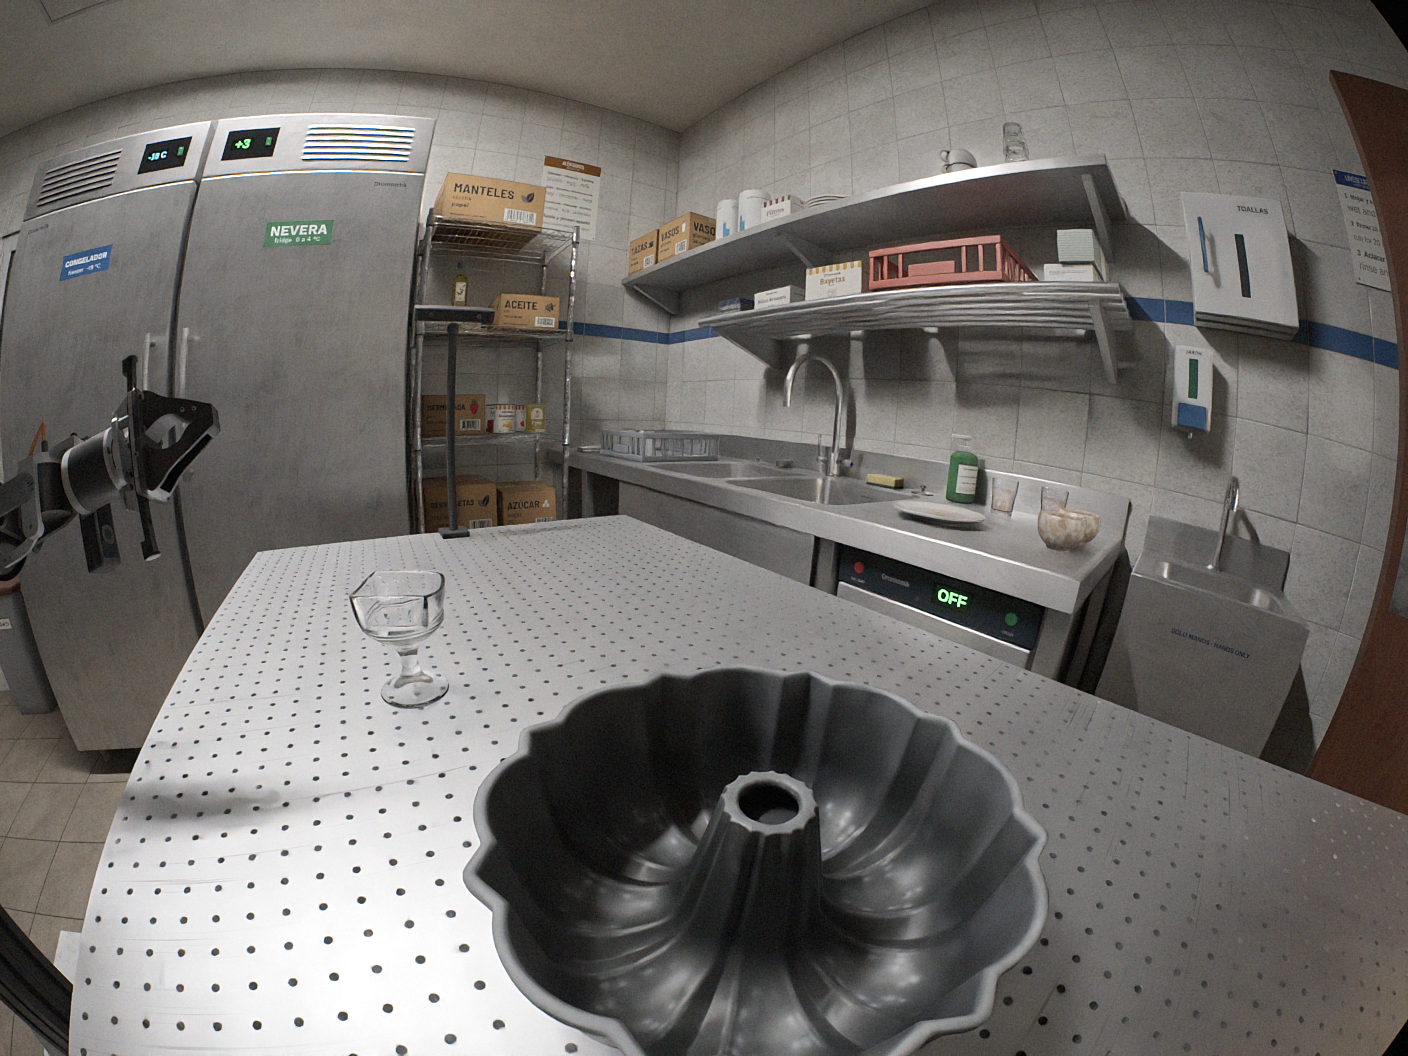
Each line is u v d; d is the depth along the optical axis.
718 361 2.135
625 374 2.350
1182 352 0.659
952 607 0.763
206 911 0.135
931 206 1.023
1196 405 0.647
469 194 1.418
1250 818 0.178
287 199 0.841
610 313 2.224
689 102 1.831
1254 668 0.436
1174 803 0.235
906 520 0.900
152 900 0.117
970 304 0.970
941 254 1.207
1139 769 0.289
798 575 1.023
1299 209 0.300
